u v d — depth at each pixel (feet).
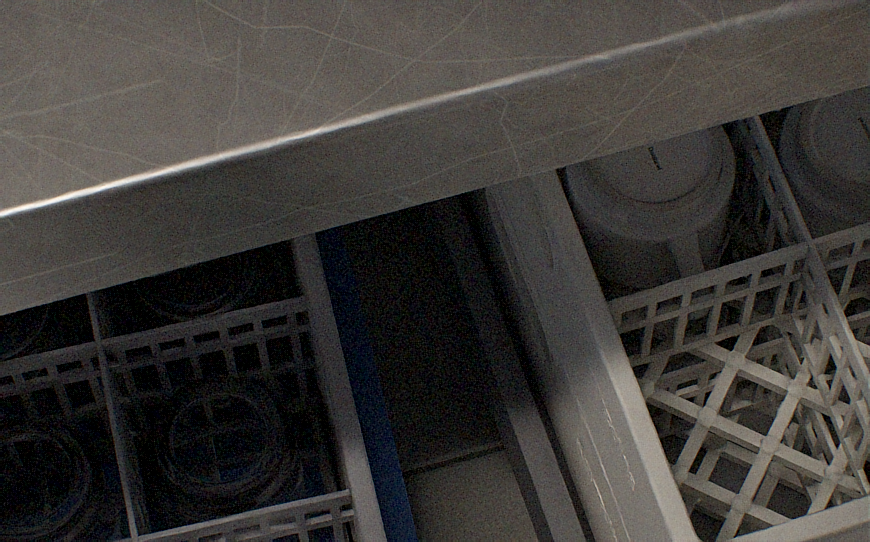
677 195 3.613
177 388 3.883
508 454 4.149
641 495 3.421
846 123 3.657
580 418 3.753
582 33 1.588
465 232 4.147
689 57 1.602
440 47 1.586
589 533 3.985
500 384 4.029
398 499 3.948
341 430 3.550
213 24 1.597
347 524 4.001
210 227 1.623
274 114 1.568
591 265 3.447
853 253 3.587
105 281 1.648
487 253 4.203
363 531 3.485
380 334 4.747
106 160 1.557
